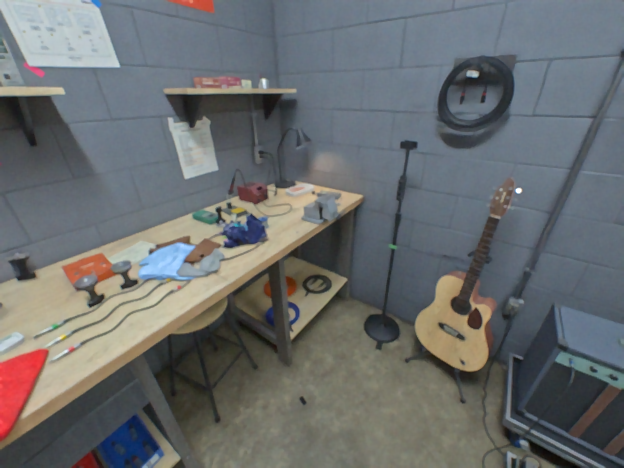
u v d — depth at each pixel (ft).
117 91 3.604
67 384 2.057
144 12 3.619
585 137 3.494
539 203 4.053
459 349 4.643
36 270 3.395
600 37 3.102
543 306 4.592
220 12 4.452
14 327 2.566
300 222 4.586
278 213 4.935
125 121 3.767
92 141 3.527
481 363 4.411
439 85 4.187
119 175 3.880
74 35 3.127
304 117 5.840
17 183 3.073
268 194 5.860
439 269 5.433
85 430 2.363
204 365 4.149
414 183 5.027
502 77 3.561
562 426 3.786
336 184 6.059
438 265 5.411
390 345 5.850
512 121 3.853
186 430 4.406
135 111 3.834
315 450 4.146
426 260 5.521
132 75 3.694
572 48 3.256
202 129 4.730
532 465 3.599
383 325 6.134
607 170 3.499
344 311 6.767
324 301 6.079
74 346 2.319
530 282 4.560
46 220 3.361
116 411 2.555
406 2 4.010
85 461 3.455
